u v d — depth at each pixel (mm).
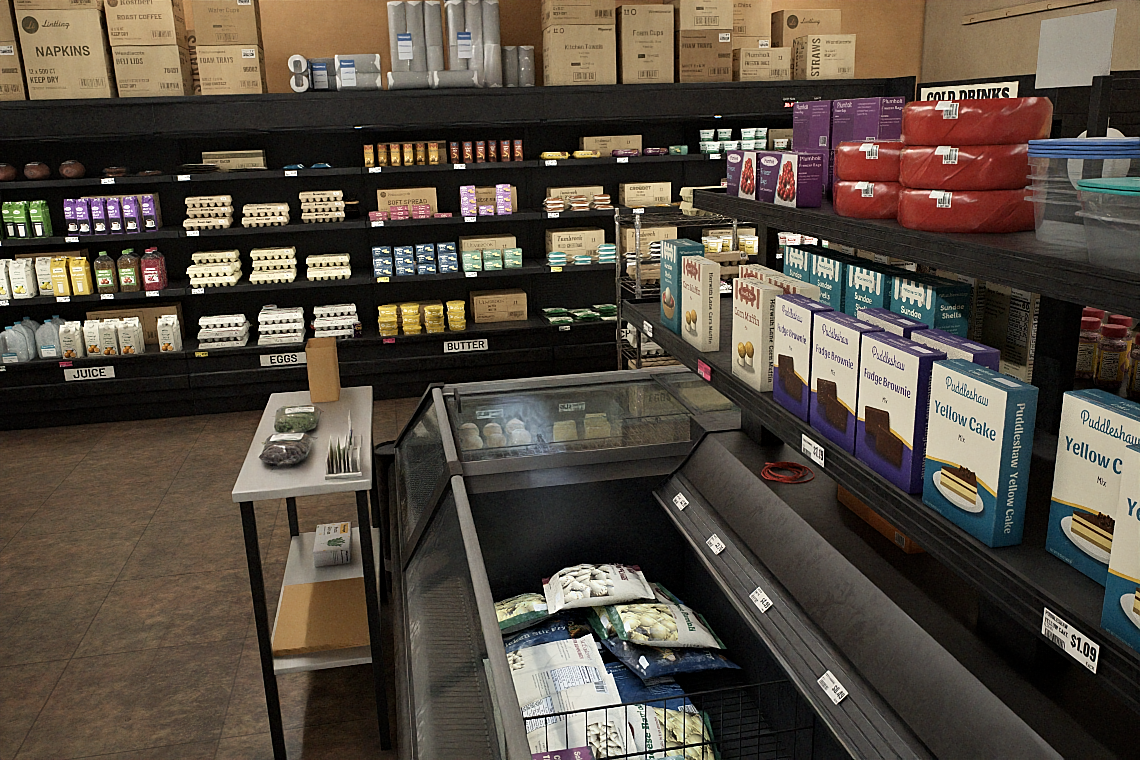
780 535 2096
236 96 5789
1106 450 946
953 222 1503
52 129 5644
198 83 6234
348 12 6705
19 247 6470
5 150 6299
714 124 7178
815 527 2022
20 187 5954
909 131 1545
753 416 1661
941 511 1149
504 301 6921
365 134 6714
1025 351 1565
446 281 7098
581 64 6163
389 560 3730
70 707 3079
